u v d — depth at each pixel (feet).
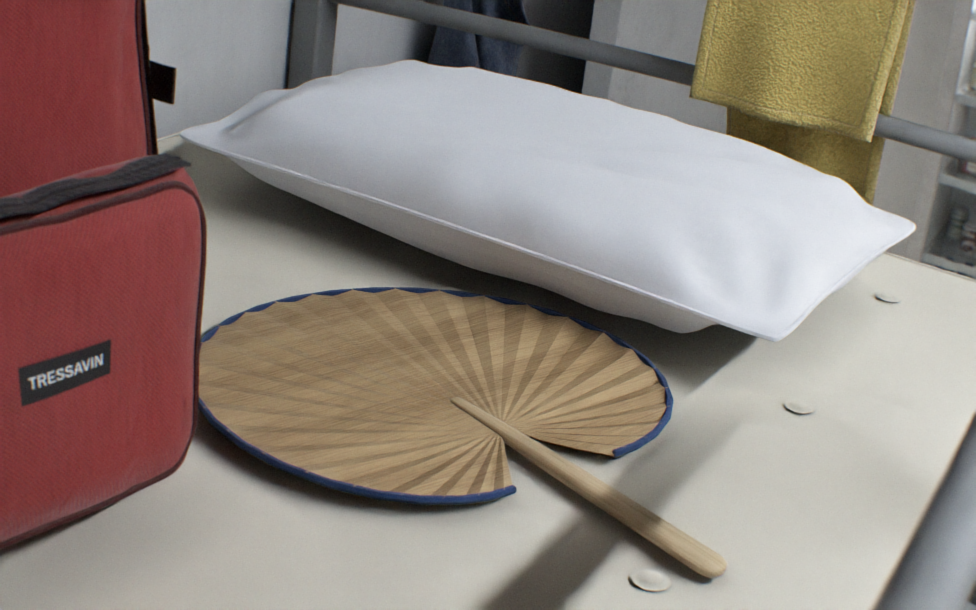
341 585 2.305
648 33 6.720
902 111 16.464
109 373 2.109
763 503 2.728
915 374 3.399
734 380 3.233
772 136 4.566
